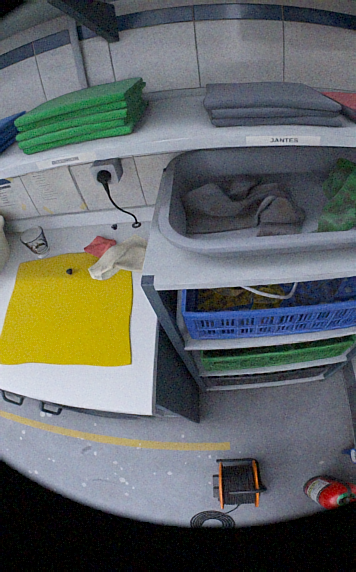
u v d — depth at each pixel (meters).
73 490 0.763
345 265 0.483
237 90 0.445
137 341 0.611
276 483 0.845
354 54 0.520
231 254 0.501
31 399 1.184
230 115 0.396
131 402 0.496
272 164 0.703
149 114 0.498
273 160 0.697
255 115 0.397
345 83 0.590
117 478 0.871
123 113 0.390
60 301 0.697
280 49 0.531
